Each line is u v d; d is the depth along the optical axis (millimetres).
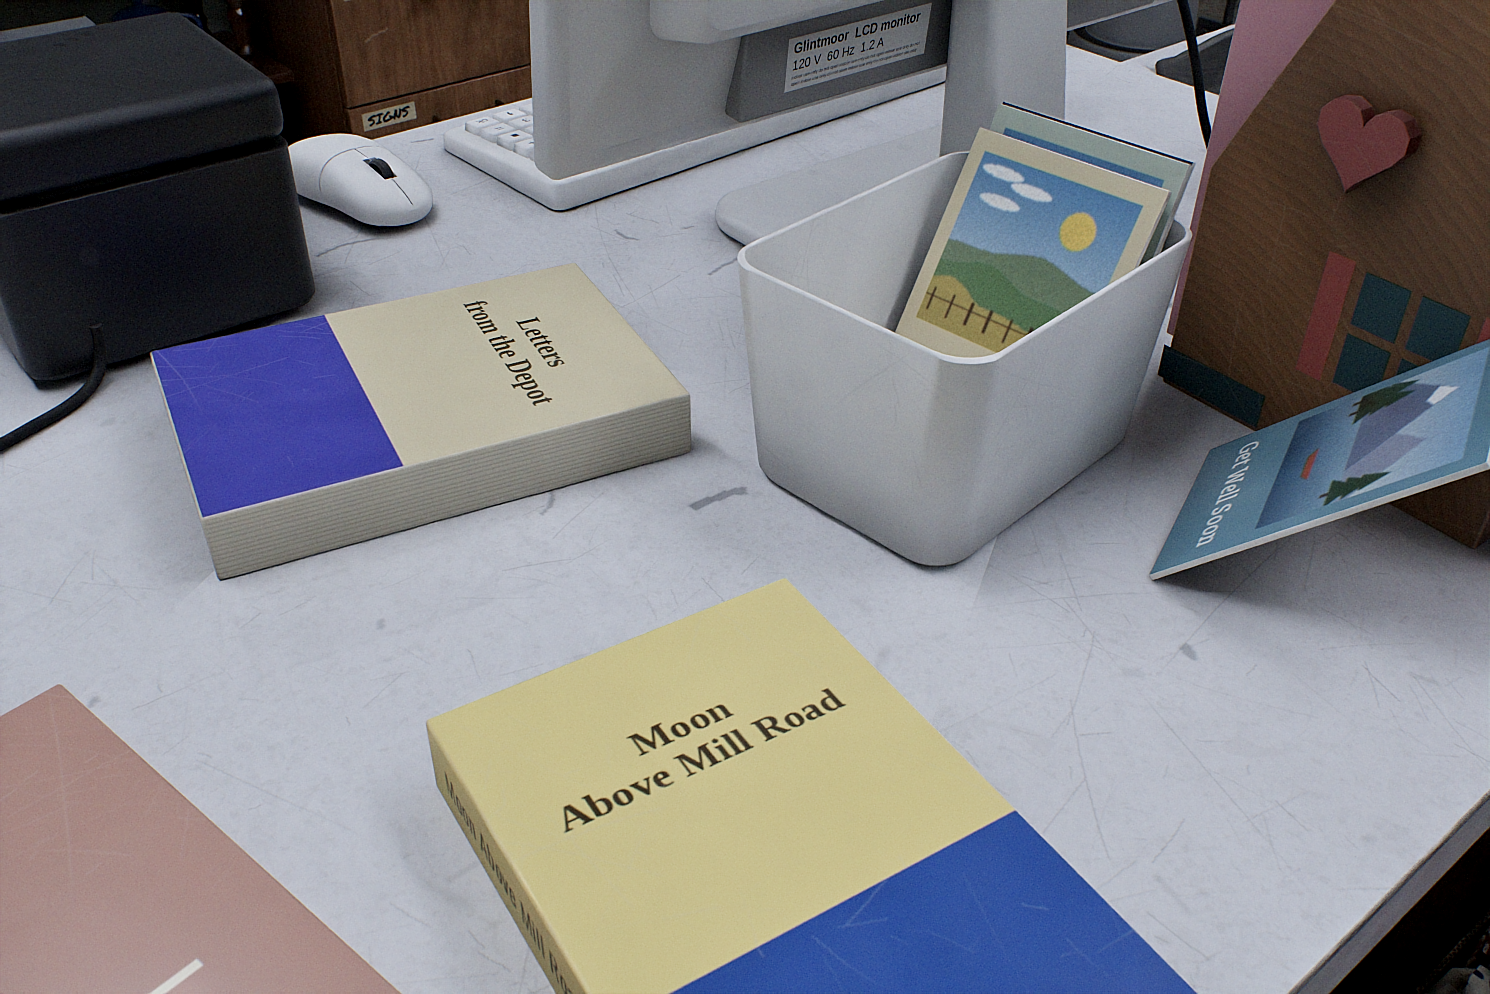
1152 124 986
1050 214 619
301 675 522
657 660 484
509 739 453
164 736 496
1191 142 960
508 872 418
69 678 519
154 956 410
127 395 679
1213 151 653
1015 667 531
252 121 675
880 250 644
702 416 671
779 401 588
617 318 680
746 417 670
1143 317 591
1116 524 605
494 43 2440
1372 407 568
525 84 2521
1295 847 463
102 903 425
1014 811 431
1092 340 562
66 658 528
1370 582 576
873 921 398
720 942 391
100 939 415
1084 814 473
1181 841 464
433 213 851
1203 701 518
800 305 547
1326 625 553
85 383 674
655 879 408
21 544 584
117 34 720
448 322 675
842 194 844
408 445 589
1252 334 647
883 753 450
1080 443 609
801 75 701
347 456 582
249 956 410
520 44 2476
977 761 492
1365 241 584
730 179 898
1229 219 635
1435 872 487
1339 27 560
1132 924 437
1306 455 571
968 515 558
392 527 590
